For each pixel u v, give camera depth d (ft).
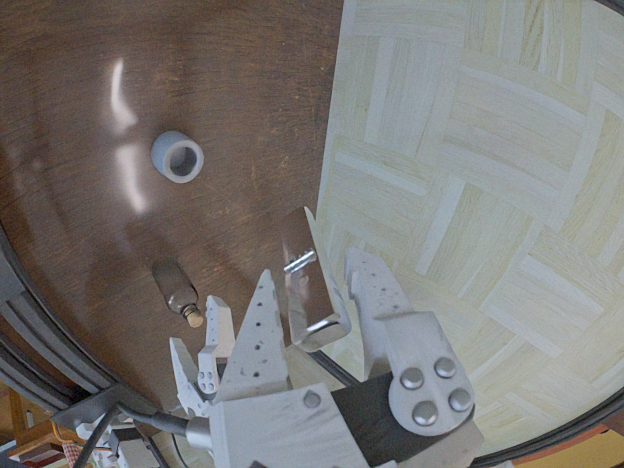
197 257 0.974
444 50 0.642
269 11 0.616
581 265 0.521
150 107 0.546
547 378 0.682
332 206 1.393
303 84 0.935
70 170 0.427
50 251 0.441
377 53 0.833
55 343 0.420
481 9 0.448
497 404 0.948
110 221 0.604
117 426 0.594
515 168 0.649
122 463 0.446
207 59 0.591
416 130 0.883
